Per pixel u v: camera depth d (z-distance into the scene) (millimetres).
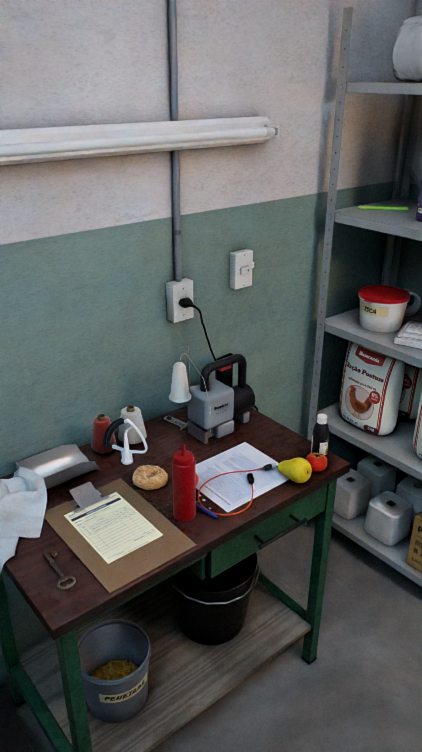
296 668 2017
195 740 1797
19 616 1906
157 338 1871
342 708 1889
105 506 1513
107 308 1717
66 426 1769
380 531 2371
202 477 1628
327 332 2415
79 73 1438
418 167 2256
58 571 1309
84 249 1607
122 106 1536
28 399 1657
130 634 1748
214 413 1746
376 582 2360
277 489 1583
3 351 1561
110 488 1580
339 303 2399
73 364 1710
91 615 1235
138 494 1558
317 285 2274
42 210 1498
